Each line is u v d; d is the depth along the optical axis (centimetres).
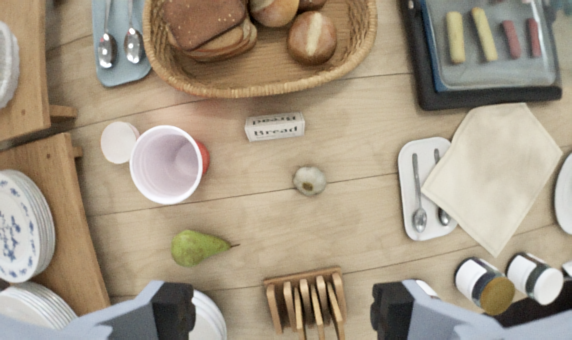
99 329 6.4
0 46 33.2
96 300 43.9
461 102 43.0
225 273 49.9
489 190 48.5
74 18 43.6
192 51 38.7
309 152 47.4
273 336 51.7
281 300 49.4
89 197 48.0
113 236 48.9
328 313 46.2
